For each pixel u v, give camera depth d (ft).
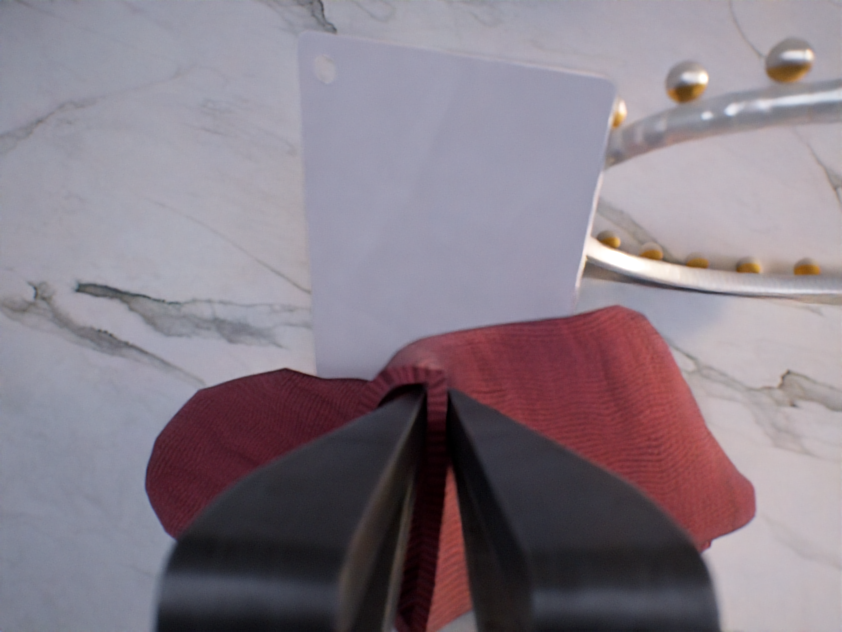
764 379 0.750
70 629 0.738
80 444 0.799
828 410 0.734
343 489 0.286
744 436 0.734
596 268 0.806
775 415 0.738
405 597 0.497
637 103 0.868
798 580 0.688
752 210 0.810
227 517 0.254
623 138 0.473
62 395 0.820
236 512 0.259
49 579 0.756
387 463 0.320
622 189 0.834
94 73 0.961
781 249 0.793
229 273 0.848
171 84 0.943
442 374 0.451
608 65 0.888
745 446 0.731
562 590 0.223
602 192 0.835
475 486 0.344
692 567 0.227
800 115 0.404
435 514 0.447
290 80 0.927
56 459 0.796
